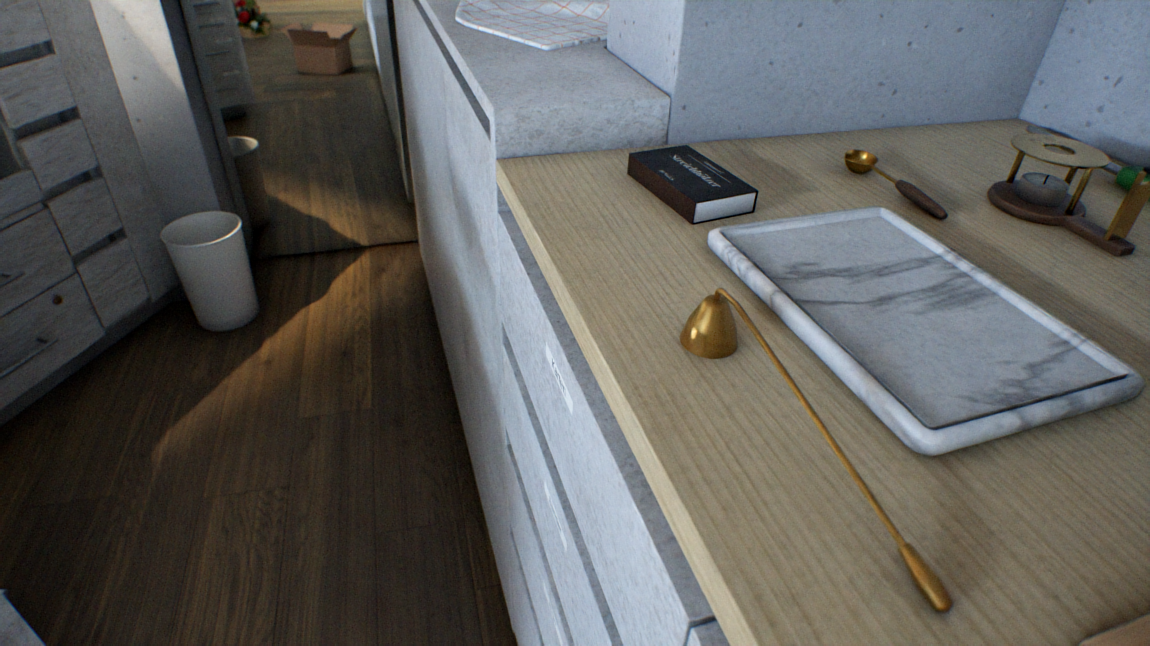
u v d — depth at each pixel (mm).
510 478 883
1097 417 371
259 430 1620
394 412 1685
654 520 377
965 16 705
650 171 587
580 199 579
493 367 882
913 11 684
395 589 1289
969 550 298
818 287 455
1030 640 263
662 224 545
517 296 641
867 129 748
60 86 1535
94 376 1760
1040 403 359
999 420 347
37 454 1533
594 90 673
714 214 551
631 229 537
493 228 718
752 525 307
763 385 387
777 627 266
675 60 646
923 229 553
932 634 265
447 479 1515
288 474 1512
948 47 722
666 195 572
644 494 391
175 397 1705
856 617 271
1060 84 752
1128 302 471
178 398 1702
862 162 653
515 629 1108
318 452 1569
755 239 508
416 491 1485
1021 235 550
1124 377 384
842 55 691
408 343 1915
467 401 1333
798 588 281
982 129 764
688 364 400
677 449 344
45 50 1504
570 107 641
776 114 710
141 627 1206
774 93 694
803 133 733
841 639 263
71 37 1536
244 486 1480
